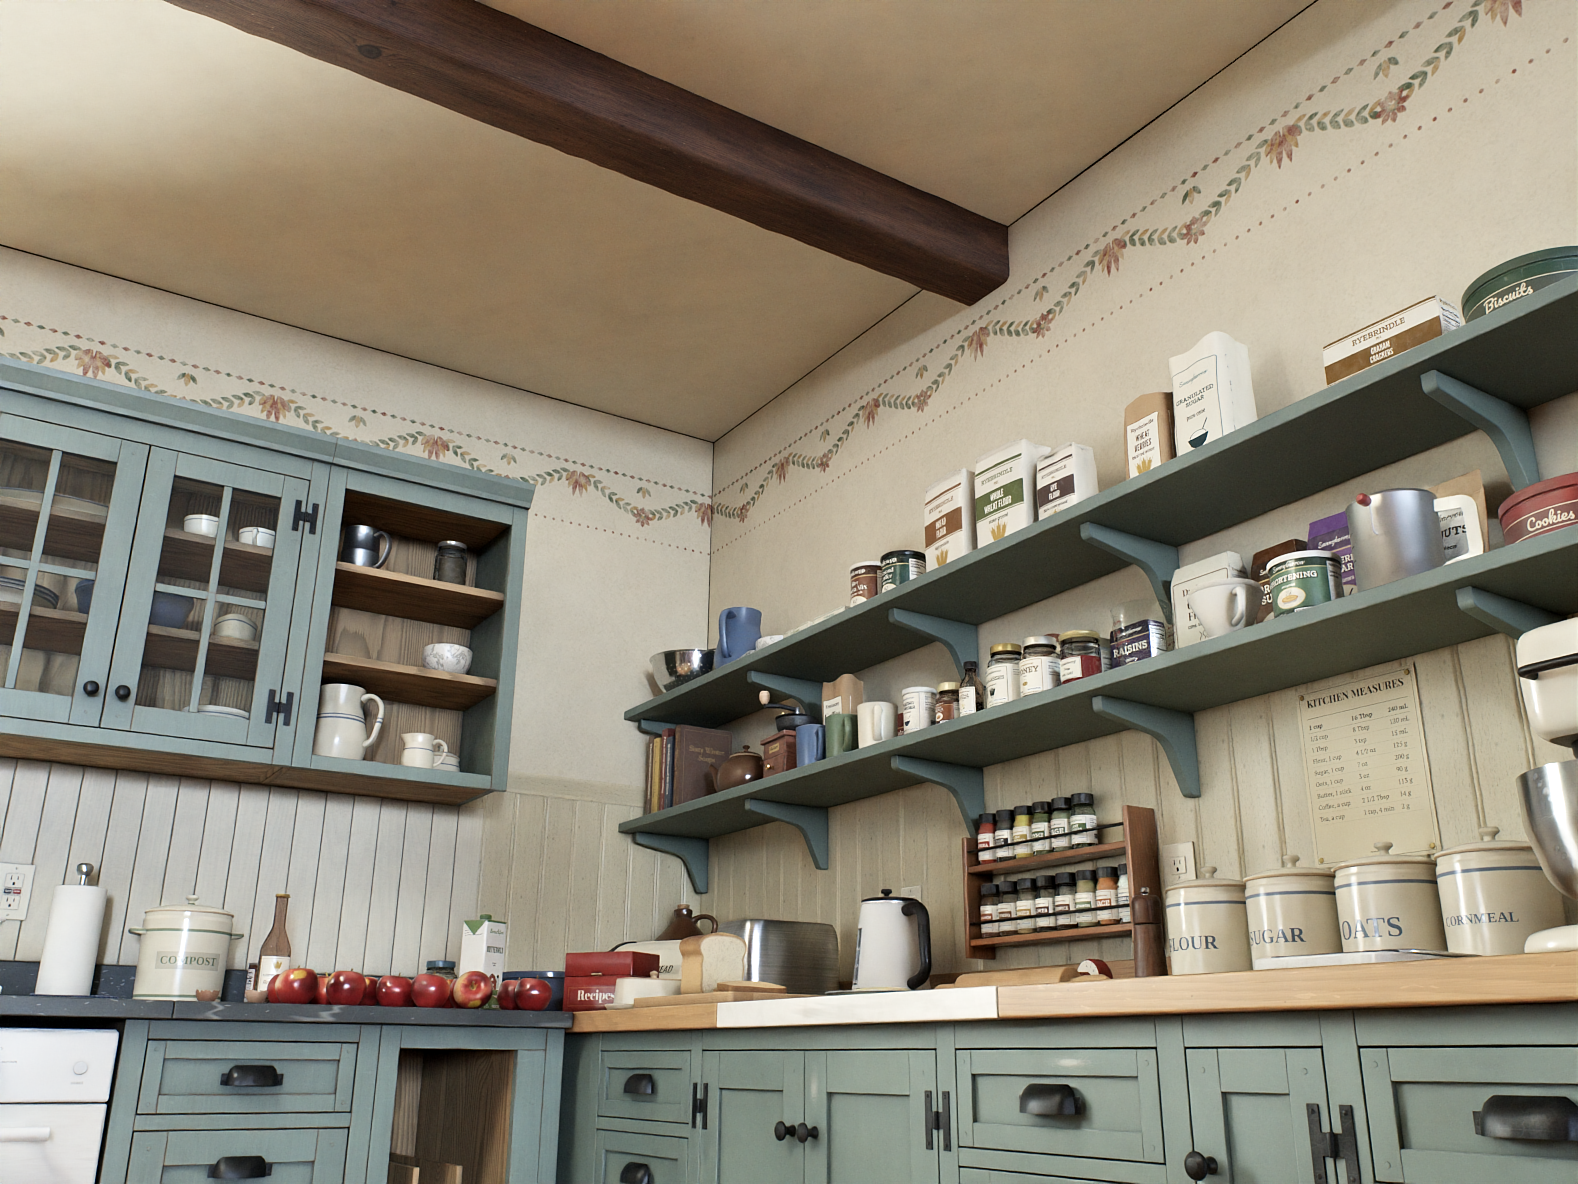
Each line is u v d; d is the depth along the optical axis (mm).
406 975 3203
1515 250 1991
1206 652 2009
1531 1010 1186
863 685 3219
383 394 3595
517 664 3591
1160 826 2359
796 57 2559
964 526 2730
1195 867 2274
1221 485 2181
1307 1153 1343
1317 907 1914
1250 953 2027
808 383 3717
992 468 2684
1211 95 2591
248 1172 2364
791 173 2745
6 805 2853
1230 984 1416
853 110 2701
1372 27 2292
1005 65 2573
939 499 2816
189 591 2876
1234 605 2049
